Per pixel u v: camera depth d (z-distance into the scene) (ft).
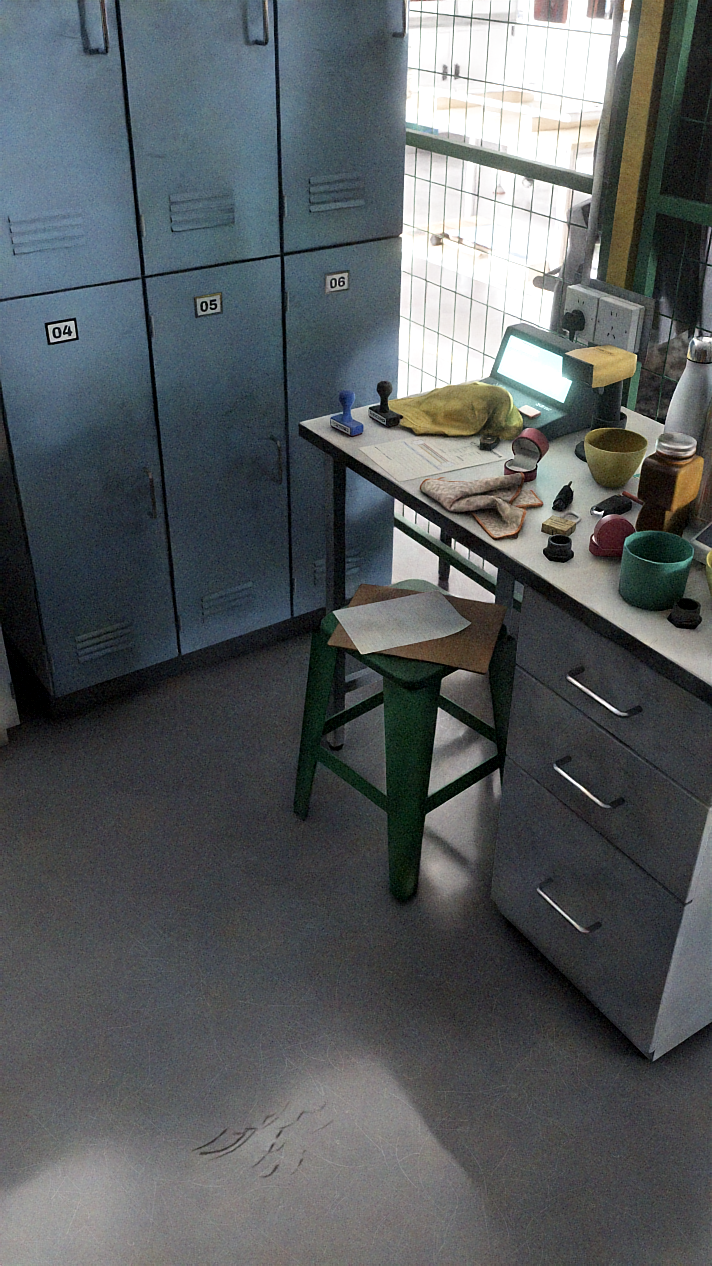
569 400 6.306
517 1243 4.971
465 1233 5.007
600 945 5.654
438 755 7.817
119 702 8.298
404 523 9.689
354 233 7.475
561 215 13.929
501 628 6.432
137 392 7.123
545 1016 5.989
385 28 6.912
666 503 5.025
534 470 5.863
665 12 5.921
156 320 6.965
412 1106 5.533
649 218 6.452
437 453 6.170
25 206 6.204
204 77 6.427
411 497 5.756
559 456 6.159
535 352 6.511
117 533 7.530
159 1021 5.939
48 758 7.749
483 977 6.203
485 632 6.373
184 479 7.629
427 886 6.773
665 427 5.427
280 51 6.607
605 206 6.702
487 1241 4.978
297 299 7.466
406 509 10.988
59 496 7.158
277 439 7.806
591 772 5.282
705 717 4.530
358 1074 5.681
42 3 5.780
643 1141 5.388
